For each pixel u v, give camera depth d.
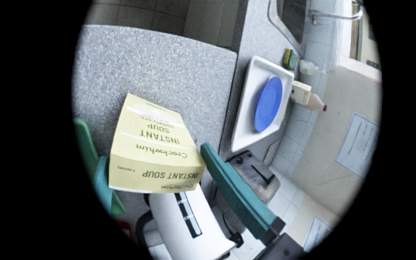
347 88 0.423
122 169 0.064
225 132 0.336
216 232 0.156
